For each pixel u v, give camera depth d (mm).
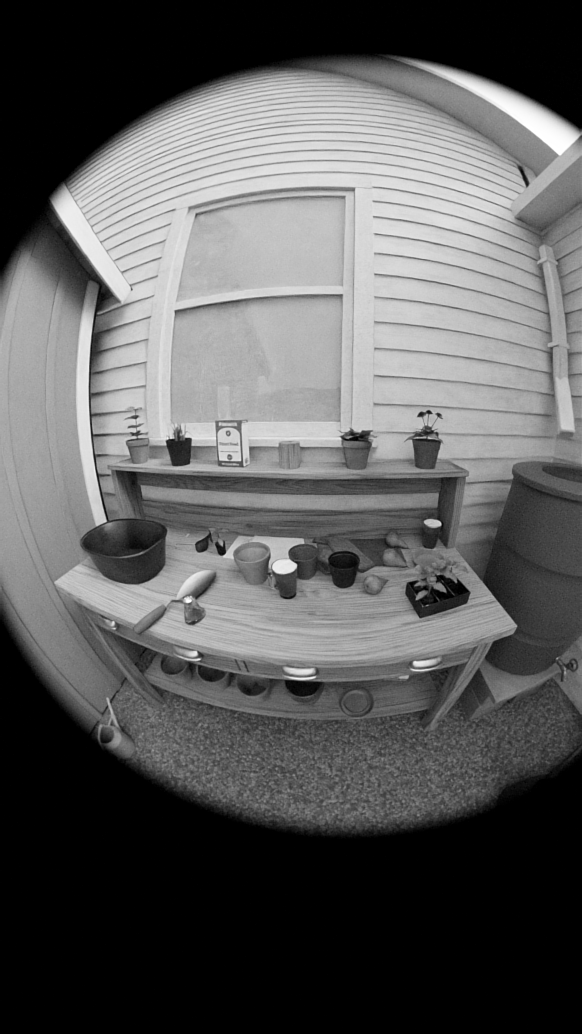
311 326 910
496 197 786
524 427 1012
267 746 513
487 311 907
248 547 702
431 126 659
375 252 841
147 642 425
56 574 450
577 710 410
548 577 507
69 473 616
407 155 721
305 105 577
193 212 728
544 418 1017
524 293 900
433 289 885
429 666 444
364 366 910
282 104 561
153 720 444
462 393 968
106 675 479
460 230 828
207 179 683
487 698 567
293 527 935
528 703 590
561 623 459
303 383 947
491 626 456
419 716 688
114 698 440
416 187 775
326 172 741
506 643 588
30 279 257
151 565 552
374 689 749
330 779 390
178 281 804
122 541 648
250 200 749
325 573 717
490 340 938
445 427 985
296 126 636
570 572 456
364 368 911
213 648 387
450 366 946
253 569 615
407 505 1032
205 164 648
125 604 418
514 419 1004
